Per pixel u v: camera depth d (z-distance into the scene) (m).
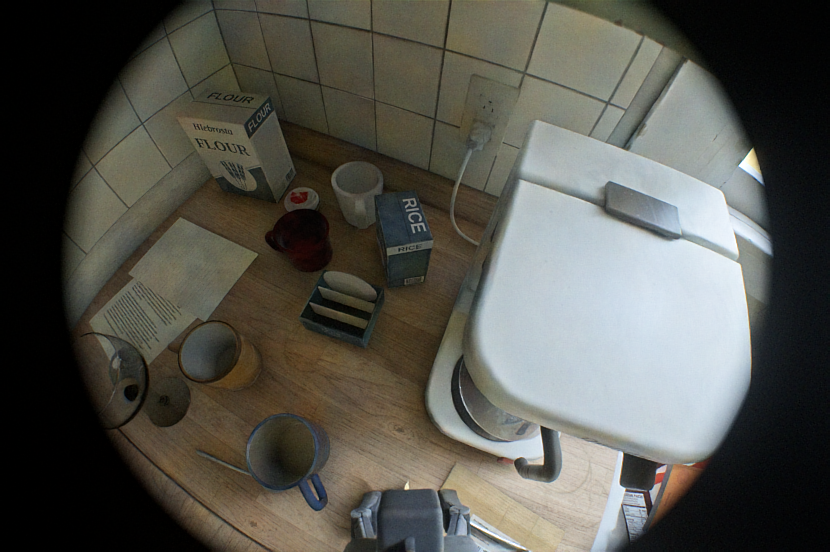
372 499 0.181
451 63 0.400
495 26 0.340
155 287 0.501
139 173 0.485
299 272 0.538
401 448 0.409
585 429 0.143
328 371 0.456
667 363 0.159
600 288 0.181
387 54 0.427
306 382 0.445
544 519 0.366
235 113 0.465
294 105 0.587
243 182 0.577
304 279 0.531
